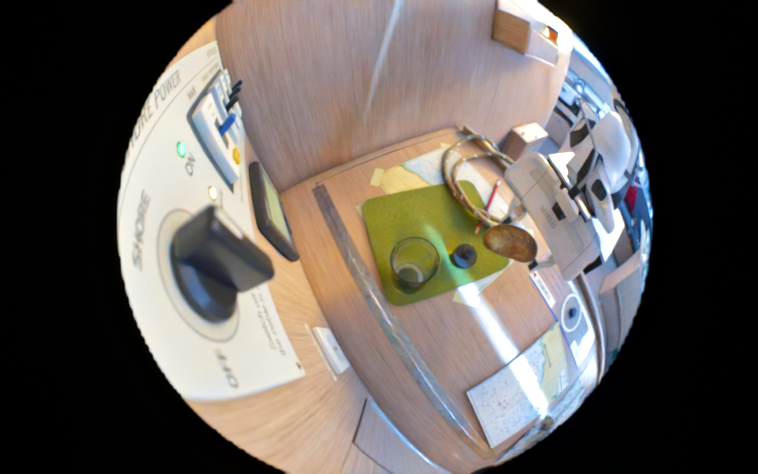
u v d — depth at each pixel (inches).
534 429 5.47
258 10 4.13
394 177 17.44
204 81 3.41
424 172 17.75
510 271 13.62
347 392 6.81
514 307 12.30
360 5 7.02
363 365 10.85
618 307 26.26
